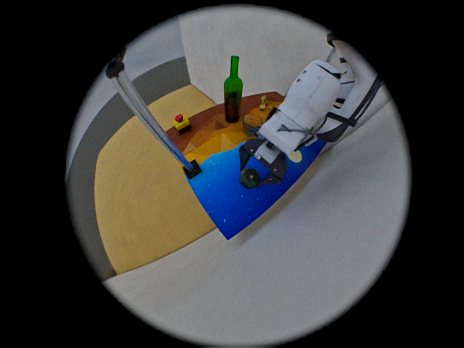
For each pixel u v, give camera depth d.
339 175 0.208
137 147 1.357
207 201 0.322
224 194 0.335
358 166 0.141
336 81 0.057
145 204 1.081
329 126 0.148
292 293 0.053
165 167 1.287
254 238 0.285
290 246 0.146
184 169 0.337
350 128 0.341
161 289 0.133
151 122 0.112
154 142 1.411
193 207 1.161
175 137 0.393
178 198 1.175
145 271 0.399
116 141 1.373
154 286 0.151
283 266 0.109
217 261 0.252
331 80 0.060
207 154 0.375
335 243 0.076
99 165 1.094
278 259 0.133
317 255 0.084
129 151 1.316
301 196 0.333
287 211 0.312
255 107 0.495
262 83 0.707
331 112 0.124
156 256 0.857
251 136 0.419
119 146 1.334
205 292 0.113
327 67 0.108
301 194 0.350
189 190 1.222
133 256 0.741
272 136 0.135
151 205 1.093
